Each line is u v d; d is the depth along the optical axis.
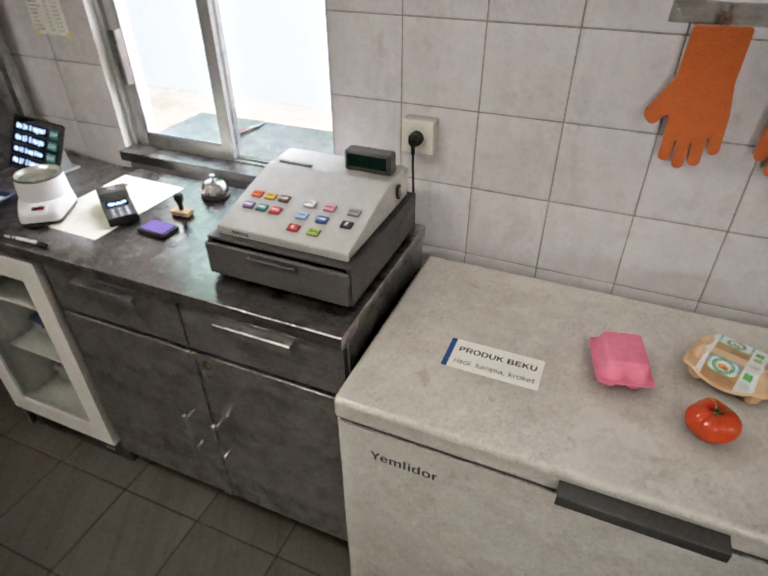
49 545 1.695
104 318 1.430
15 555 1.669
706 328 1.220
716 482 0.899
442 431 0.990
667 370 1.112
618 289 1.420
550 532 1.020
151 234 1.420
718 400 0.969
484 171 1.388
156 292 1.250
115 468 1.923
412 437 1.021
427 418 1.012
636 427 0.993
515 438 0.974
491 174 1.385
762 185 1.159
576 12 1.121
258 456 1.507
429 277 1.388
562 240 1.407
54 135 1.665
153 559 1.658
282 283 1.186
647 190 1.257
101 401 1.739
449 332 1.212
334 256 1.132
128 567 1.638
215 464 1.635
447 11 1.217
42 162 1.700
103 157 1.918
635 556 0.963
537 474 0.941
